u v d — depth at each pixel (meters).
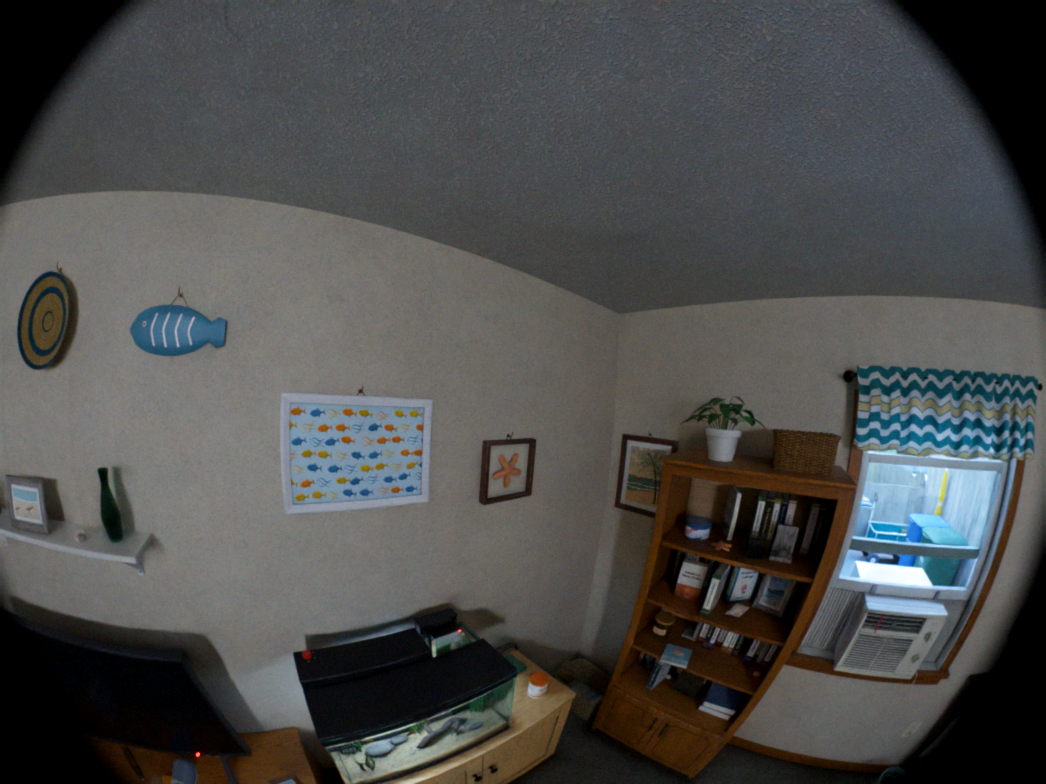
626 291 1.302
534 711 0.800
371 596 0.842
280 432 0.674
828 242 0.517
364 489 0.838
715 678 0.733
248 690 0.485
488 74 0.316
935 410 0.402
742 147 0.360
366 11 0.163
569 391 1.416
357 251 0.793
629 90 0.317
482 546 1.135
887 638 0.329
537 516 1.323
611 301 1.472
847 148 0.217
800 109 0.209
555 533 1.411
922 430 0.455
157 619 0.345
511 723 0.735
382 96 0.343
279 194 0.575
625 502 1.574
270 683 0.550
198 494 0.523
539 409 1.296
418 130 0.445
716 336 1.250
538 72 0.308
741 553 0.864
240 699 0.450
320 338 0.750
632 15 0.173
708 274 0.968
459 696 0.578
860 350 0.720
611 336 1.632
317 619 0.713
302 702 0.605
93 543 0.216
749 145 0.347
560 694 0.892
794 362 0.962
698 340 1.322
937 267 0.276
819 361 0.872
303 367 0.724
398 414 0.903
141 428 0.415
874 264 0.483
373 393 0.860
